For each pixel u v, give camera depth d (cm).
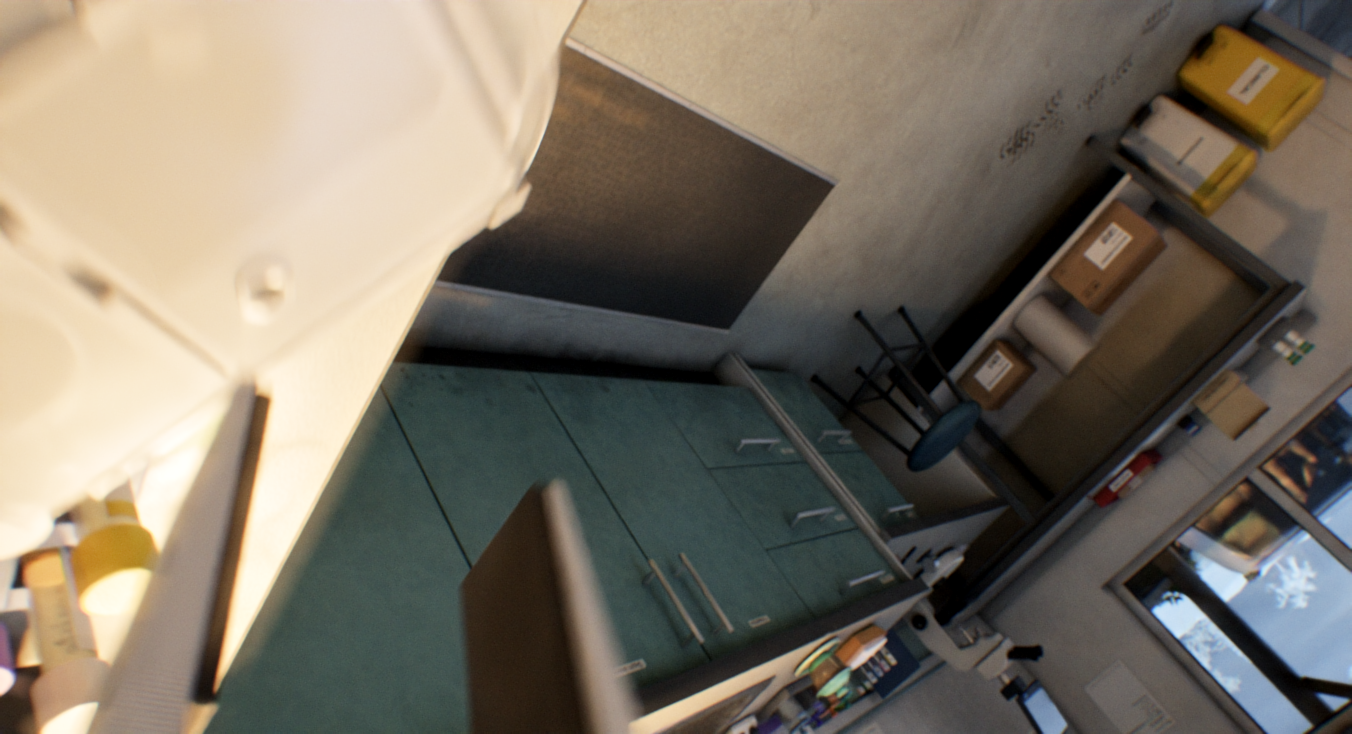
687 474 187.3
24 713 33.2
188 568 5.6
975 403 280.9
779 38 172.7
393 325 36.2
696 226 200.5
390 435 136.0
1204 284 331.2
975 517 283.6
